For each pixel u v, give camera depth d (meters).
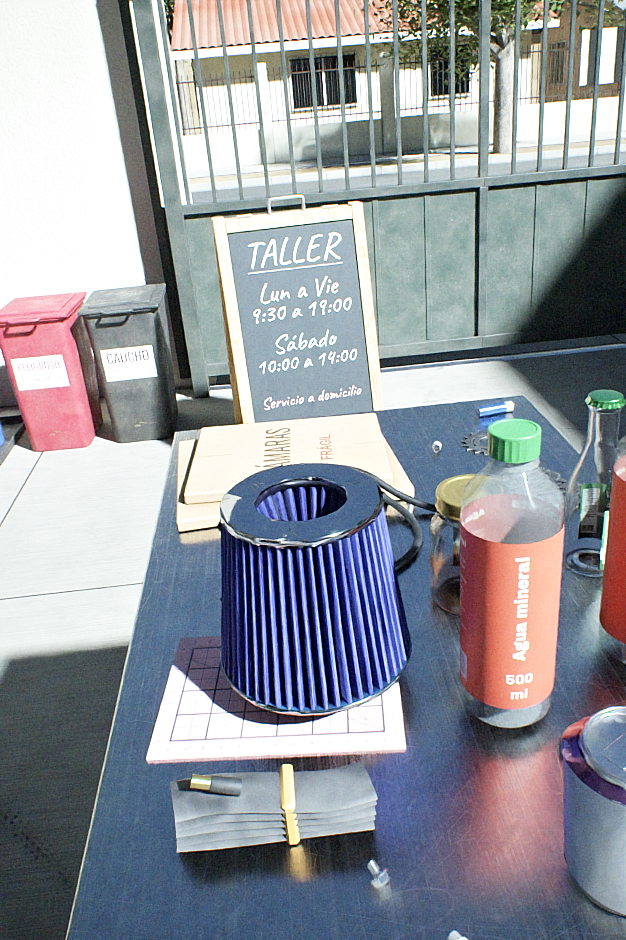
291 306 2.693
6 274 3.519
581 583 0.682
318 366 2.757
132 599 2.196
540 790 0.488
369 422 0.981
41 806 1.559
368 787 0.463
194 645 0.644
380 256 3.566
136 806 0.502
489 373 3.650
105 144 3.323
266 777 0.476
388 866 0.449
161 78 3.079
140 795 0.510
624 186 3.522
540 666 0.510
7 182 3.355
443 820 0.474
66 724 1.765
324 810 0.453
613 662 0.588
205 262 3.513
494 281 3.661
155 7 3.123
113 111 3.271
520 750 0.519
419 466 0.919
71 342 3.044
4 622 2.145
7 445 3.205
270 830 0.465
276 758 0.529
